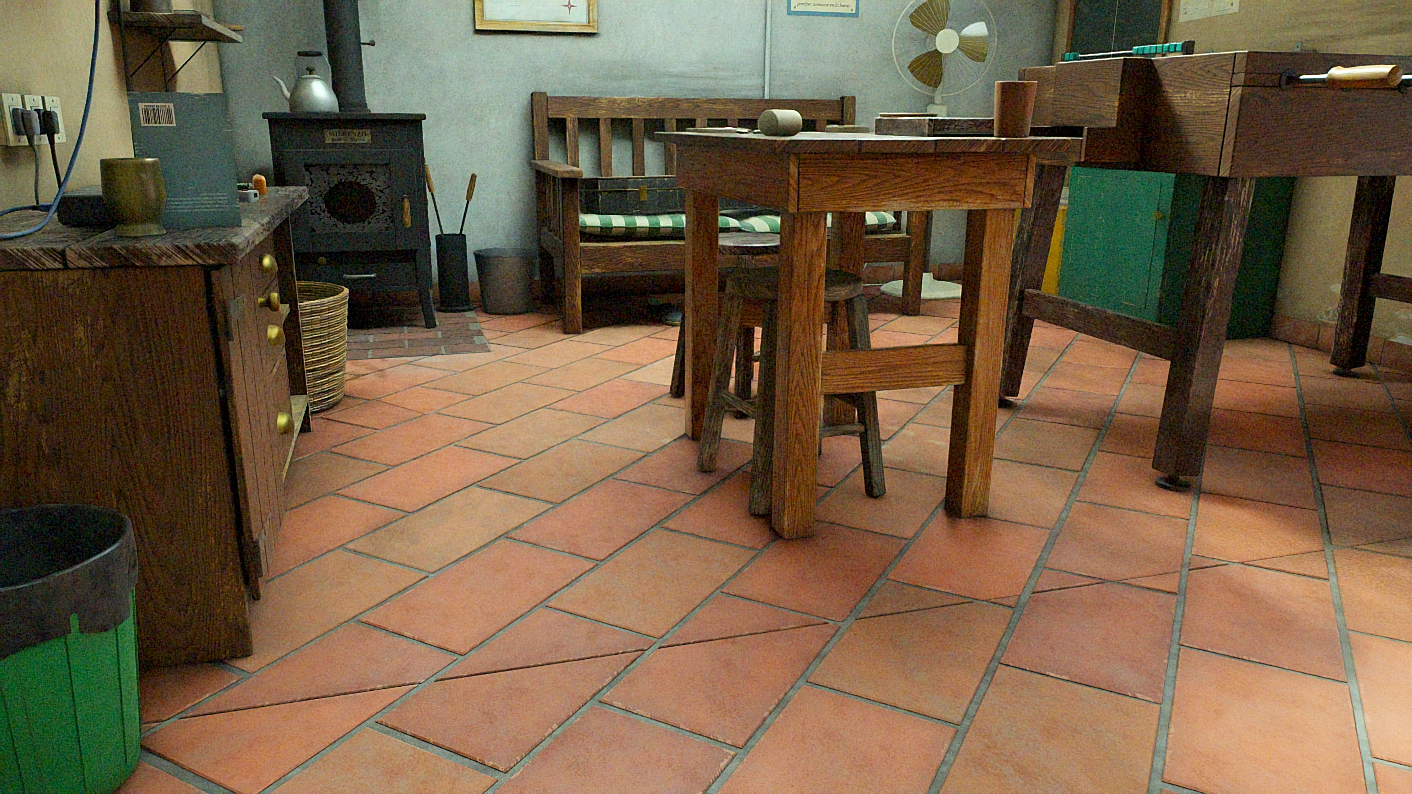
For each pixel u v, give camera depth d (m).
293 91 3.394
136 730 1.171
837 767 1.194
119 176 1.299
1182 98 2.012
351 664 1.411
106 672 1.092
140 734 1.193
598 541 1.828
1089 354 3.326
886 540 1.840
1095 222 3.708
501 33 3.969
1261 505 2.021
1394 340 3.155
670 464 2.238
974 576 1.697
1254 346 3.464
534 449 2.334
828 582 1.671
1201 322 2.016
